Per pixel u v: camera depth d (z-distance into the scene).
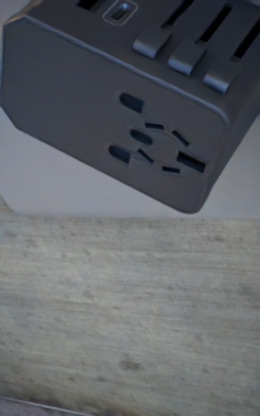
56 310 1.986
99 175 0.339
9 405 2.541
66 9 0.230
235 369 1.785
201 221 1.500
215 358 1.793
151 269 1.679
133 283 1.745
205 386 1.895
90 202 0.355
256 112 0.265
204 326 1.728
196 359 1.833
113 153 0.249
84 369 2.129
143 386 2.039
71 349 2.087
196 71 0.223
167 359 1.893
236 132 0.238
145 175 0.247
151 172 0.244
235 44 0.233
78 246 1.749
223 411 1.934
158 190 0.248
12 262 1.929
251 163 0.293
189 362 1.856
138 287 1.747
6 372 2.380
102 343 1.988
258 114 0.276
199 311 1.699
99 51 0.221
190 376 1.896
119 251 1.689
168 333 1.815
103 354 2.024
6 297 2.063
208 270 1.590
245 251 1.498
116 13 0.235
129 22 0.231
